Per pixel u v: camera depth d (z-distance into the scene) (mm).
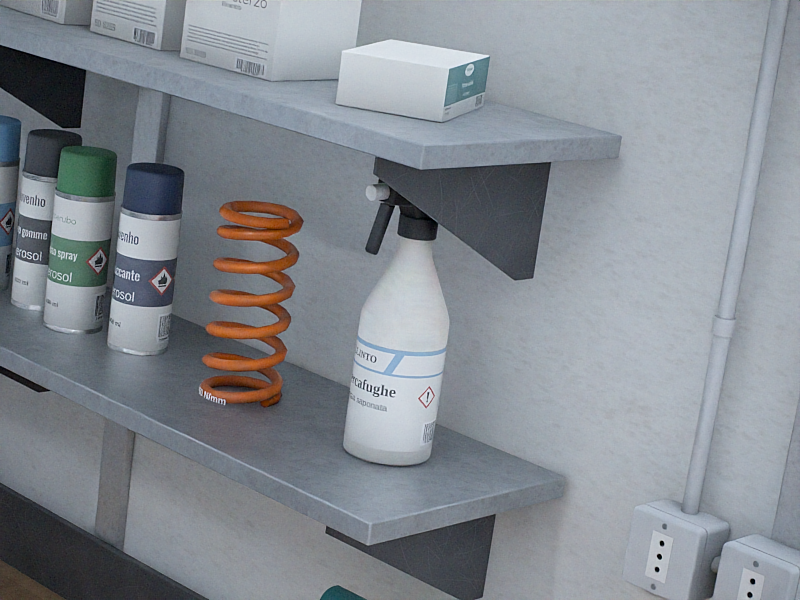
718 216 1774
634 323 1851
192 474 2321
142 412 1928
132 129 2341
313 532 2184
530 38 1907
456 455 1924
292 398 2035
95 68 1925
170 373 2065
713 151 1772
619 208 1851
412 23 2013
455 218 1805
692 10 1773
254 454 1851
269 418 1962
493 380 1980
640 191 1832
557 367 1921
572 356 1907
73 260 2136
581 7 1860
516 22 1917
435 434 1980
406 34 2020
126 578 2383
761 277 1748
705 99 1772
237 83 1829
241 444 1874
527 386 1950
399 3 2023
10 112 2511
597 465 1897
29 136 2197
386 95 1761
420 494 1802
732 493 1790
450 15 1976
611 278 1865
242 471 1826
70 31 2039
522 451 1962
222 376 2040
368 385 1855
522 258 1890
